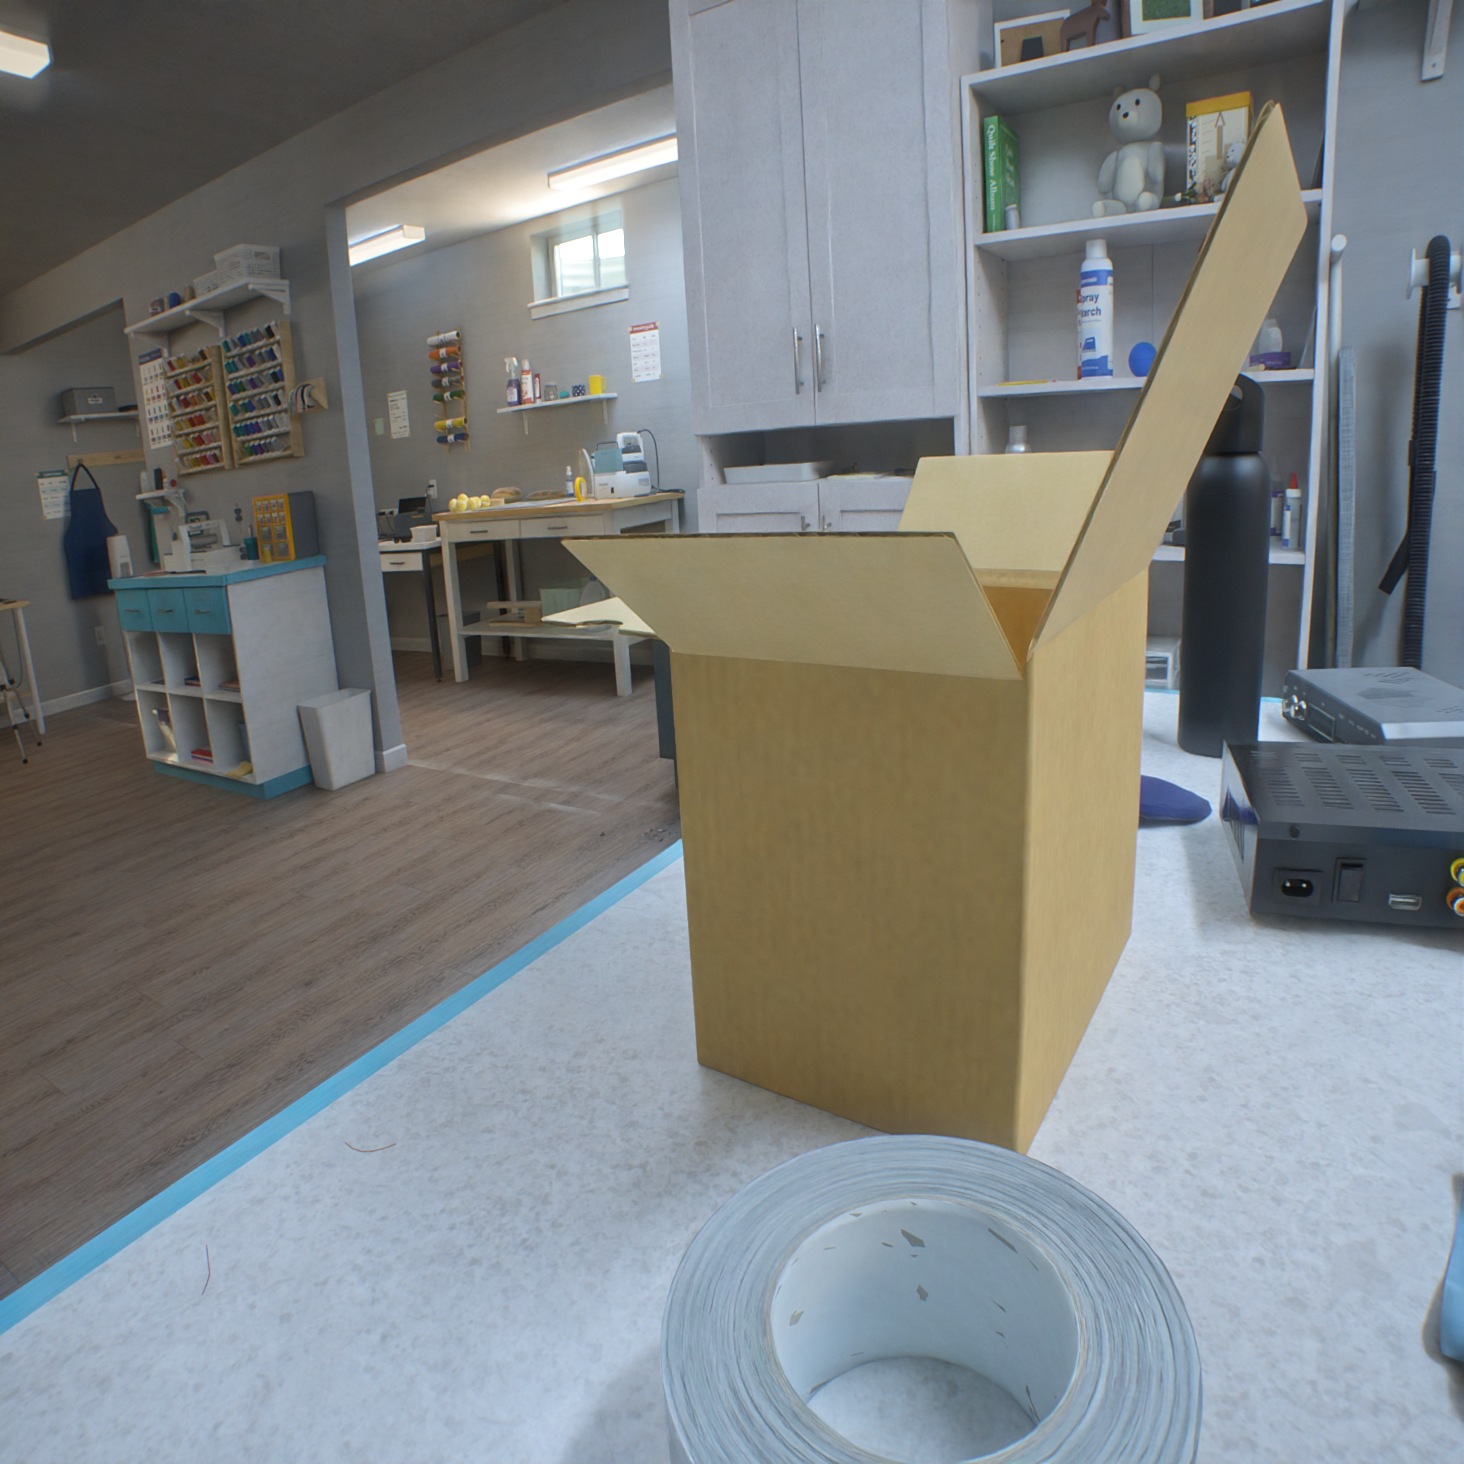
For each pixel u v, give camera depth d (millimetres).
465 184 4910
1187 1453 183
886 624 295
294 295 4067
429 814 3819
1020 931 317
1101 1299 222
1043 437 2476
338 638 4401
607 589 5817
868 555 261
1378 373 2027
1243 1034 400
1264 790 506
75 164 3771
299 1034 2349
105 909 3155
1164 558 2102
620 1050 438
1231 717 717
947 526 525
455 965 2641
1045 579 480
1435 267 1727
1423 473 1778
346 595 4297
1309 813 472
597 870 3179
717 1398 208
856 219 2249
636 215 5419
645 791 3870
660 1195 348
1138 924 501
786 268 2378
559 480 6176
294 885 3244
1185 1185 324
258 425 4325
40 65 2769
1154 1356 205
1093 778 380
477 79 3252
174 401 4692
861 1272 265
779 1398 207
